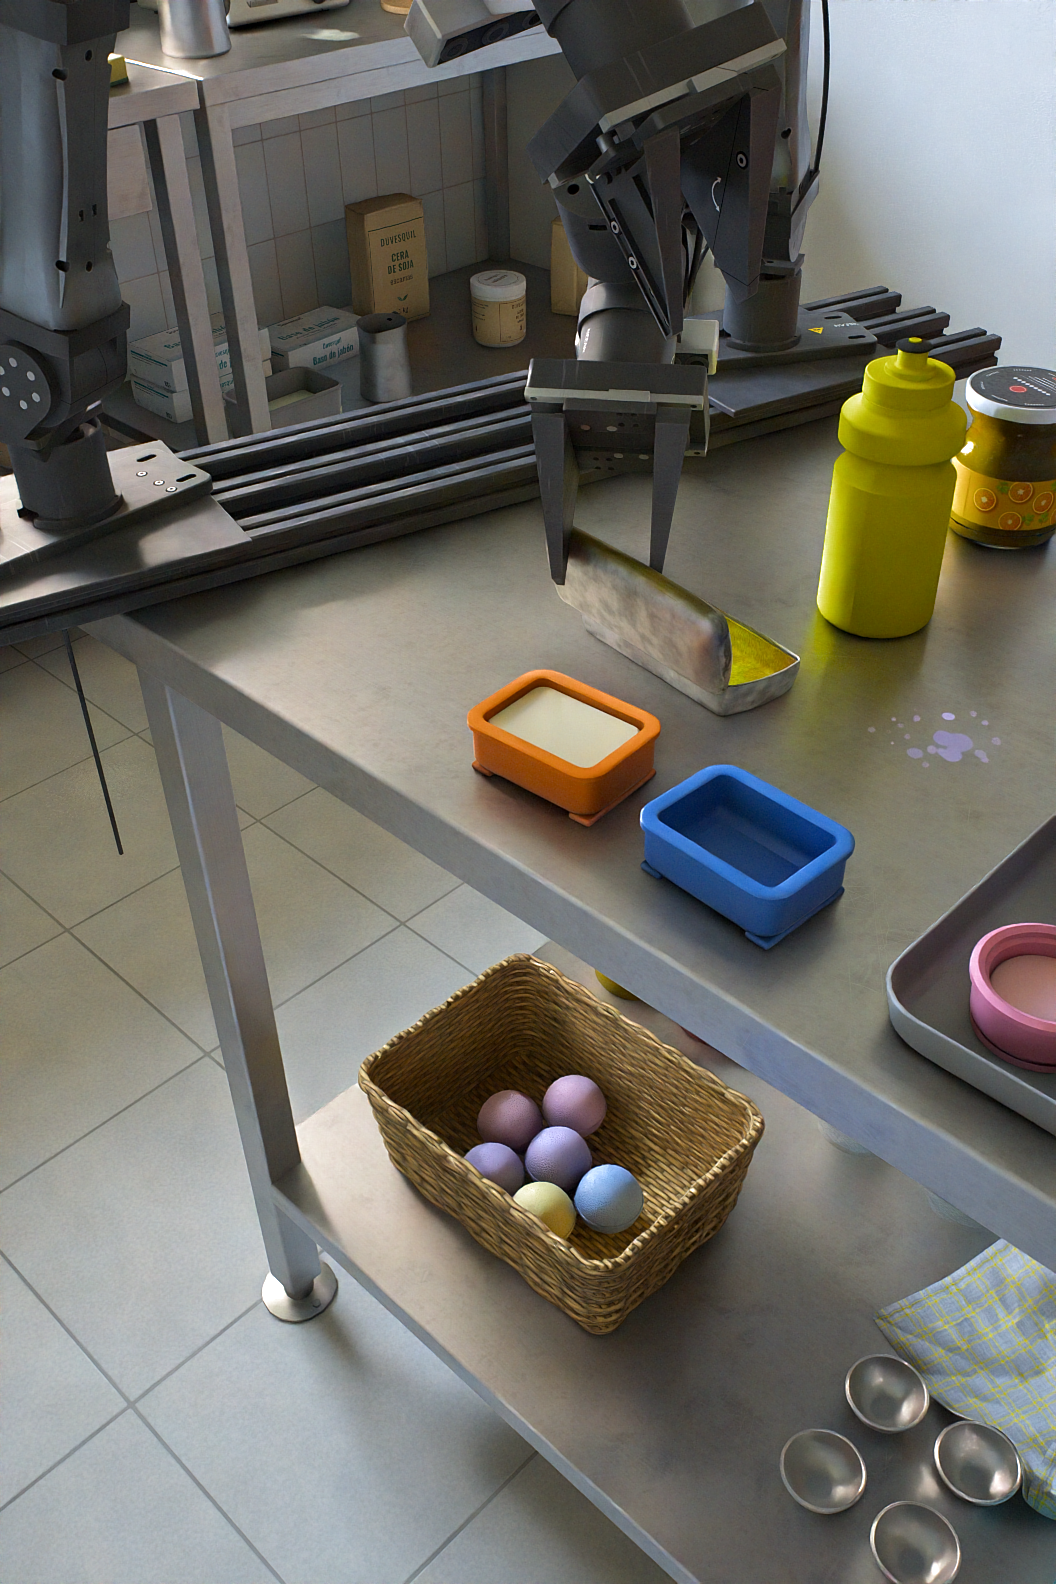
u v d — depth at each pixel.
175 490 0.992
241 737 2.350
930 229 2.795
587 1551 1.329
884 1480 1.156
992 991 0.623
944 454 0.839
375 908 2.022
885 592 0.890
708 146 0.665
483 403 1.158
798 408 1.169
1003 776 0.802
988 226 2.710
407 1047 1.372
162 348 2.776
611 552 0.835
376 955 1.948
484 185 3.488
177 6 2.176
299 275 3.210
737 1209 1.361
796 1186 1.380
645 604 0.819
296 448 1.094
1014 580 0.972
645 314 0.812
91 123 0.799
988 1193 0.605
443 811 0.785
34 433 0.911
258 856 2.114
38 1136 1.715
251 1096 1.309
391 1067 1.365
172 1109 1.744
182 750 1.067
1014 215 2.665
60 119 0.780
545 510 0.826
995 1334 1.254
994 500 0.979
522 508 1.065
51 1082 1.780
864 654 0.903
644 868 0.741
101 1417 1.438
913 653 0.903
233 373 2.451
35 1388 1.463
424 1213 1.362
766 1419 1.198
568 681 0.818
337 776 0.844
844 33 2.735
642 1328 1.265
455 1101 1.455
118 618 0.959
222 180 2.241
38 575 0.921
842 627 0.918
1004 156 2.628
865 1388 1.211
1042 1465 1.157
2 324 0.864
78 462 0.932
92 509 0.954
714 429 1.135
